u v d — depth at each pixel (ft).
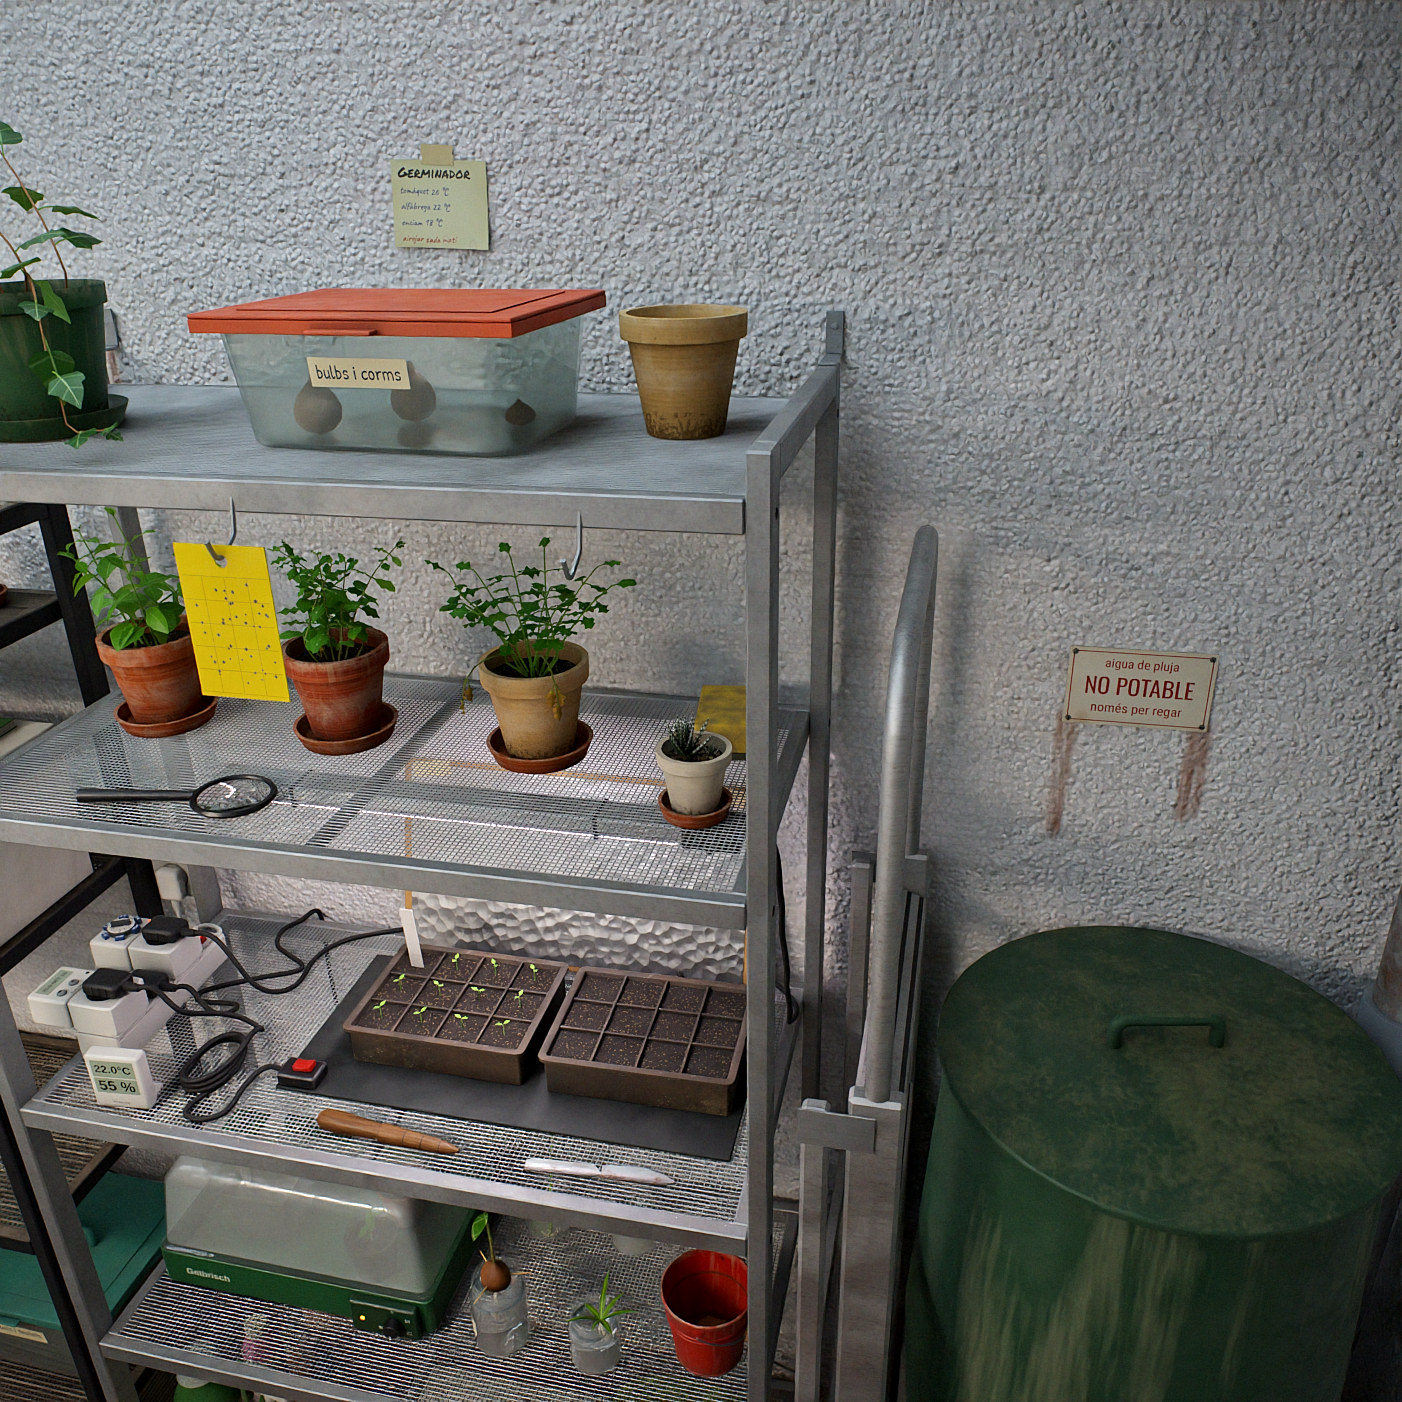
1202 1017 3.758
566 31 3.740
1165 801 4.331
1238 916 4.453
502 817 3.679
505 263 4.080
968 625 4.234
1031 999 4.070
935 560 3.954
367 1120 4.134
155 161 4.209
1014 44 3.482
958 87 3.559
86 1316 4.748
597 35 3.724
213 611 3.108
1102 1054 3.790
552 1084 4.299
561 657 4.062
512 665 3.915
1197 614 4.031
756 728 2.990
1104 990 4.089
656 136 3.806
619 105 3.796
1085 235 3.647
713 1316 4.855
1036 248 3.690
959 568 4.155
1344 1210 3.249
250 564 3.025
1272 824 4.276
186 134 4.150
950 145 3.627
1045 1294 3.554
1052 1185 3.379
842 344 3.920
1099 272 3.680
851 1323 3.657
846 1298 3.618
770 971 3.302
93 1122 4.234
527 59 3.801
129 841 3.632
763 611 2.858
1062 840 4.491
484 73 3.845
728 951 4.803
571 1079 4.269
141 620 4.152
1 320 3.376
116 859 5.333
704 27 3.648
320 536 4.676
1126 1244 3.341
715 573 4.368
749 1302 3.840
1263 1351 3.412
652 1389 4.597
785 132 3.719
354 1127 4.114
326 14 3.883
